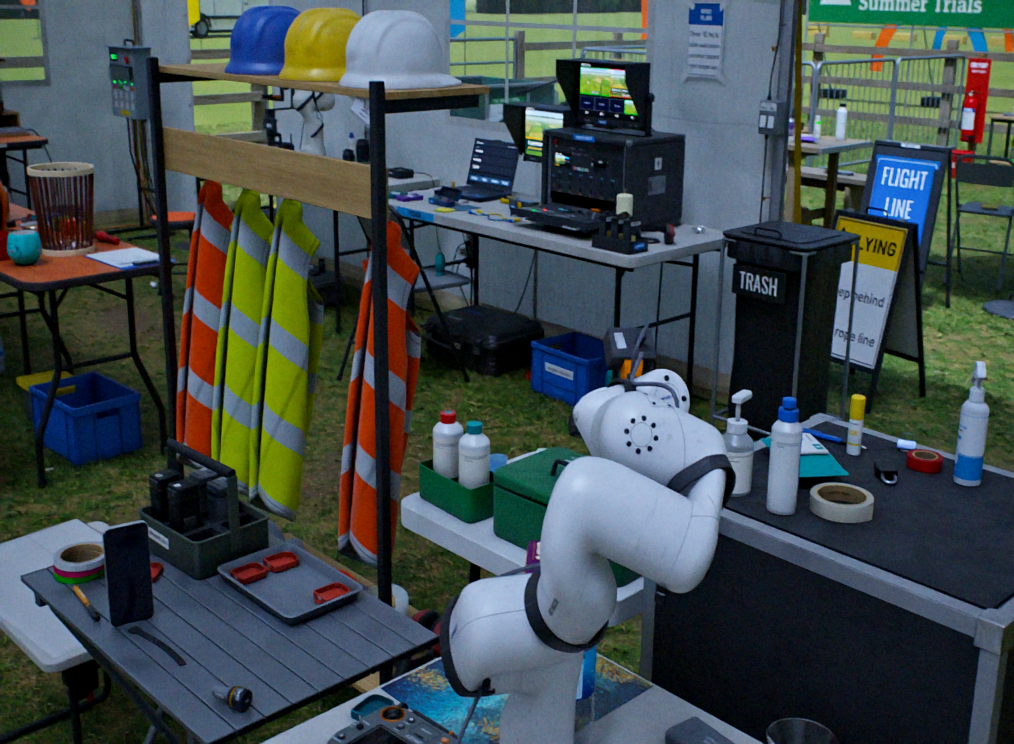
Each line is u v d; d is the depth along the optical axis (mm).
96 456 4798
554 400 5616
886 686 1726
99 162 9250
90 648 2284
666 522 1177
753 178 5316
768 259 4760
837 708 1796
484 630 1289
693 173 5557
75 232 5067
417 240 7159
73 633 2256
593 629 1249
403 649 2015
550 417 5391
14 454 4867
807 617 1808
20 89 8718
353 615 2121
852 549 1783
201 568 2230
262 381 2950
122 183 9415
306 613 2084
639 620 3663
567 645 1285
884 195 7264
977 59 12800
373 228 2475
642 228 5173
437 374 5939
